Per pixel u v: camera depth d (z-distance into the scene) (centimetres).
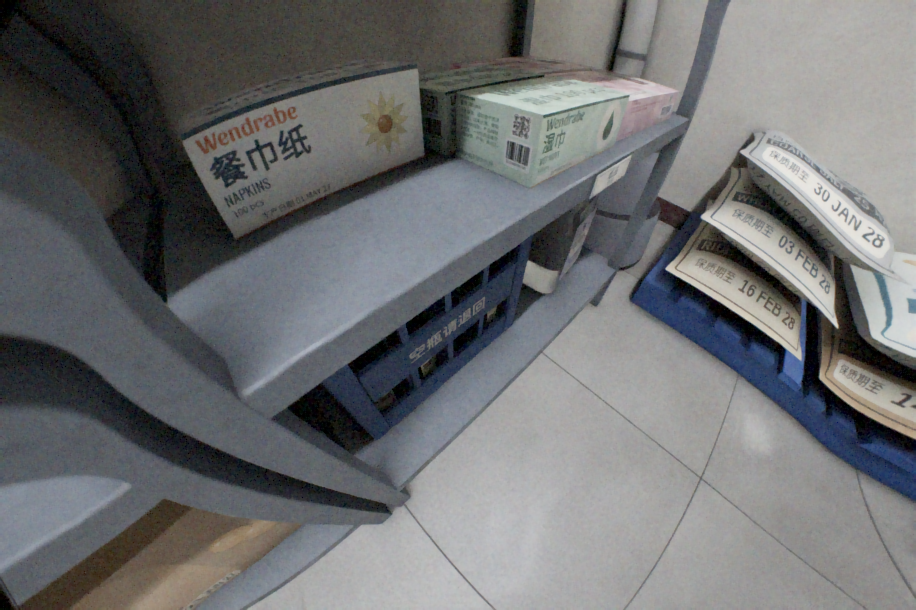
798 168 40.1
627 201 82.8
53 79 16.1
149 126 23.7
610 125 27.1
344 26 36.9
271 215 20.3
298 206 21.5
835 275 69.1
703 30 32.2
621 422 64.0
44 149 18.6
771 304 57.2
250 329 14.2
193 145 13.8
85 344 5.3
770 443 56.6
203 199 24.3
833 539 39.2
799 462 51.1
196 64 25.6
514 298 53.0
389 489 38.9
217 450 15.1
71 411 5.5
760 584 36.1
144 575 16.4
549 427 63.9
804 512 42.9
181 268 17.6
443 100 24.1
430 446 46.9
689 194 104.2
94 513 7.3
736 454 56.5
